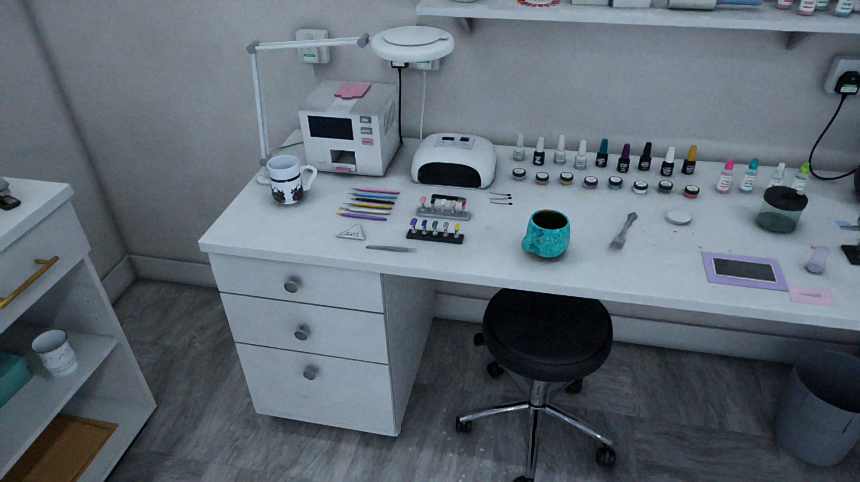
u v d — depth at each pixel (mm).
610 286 1291
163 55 1902
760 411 1939
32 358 1643
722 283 1290
